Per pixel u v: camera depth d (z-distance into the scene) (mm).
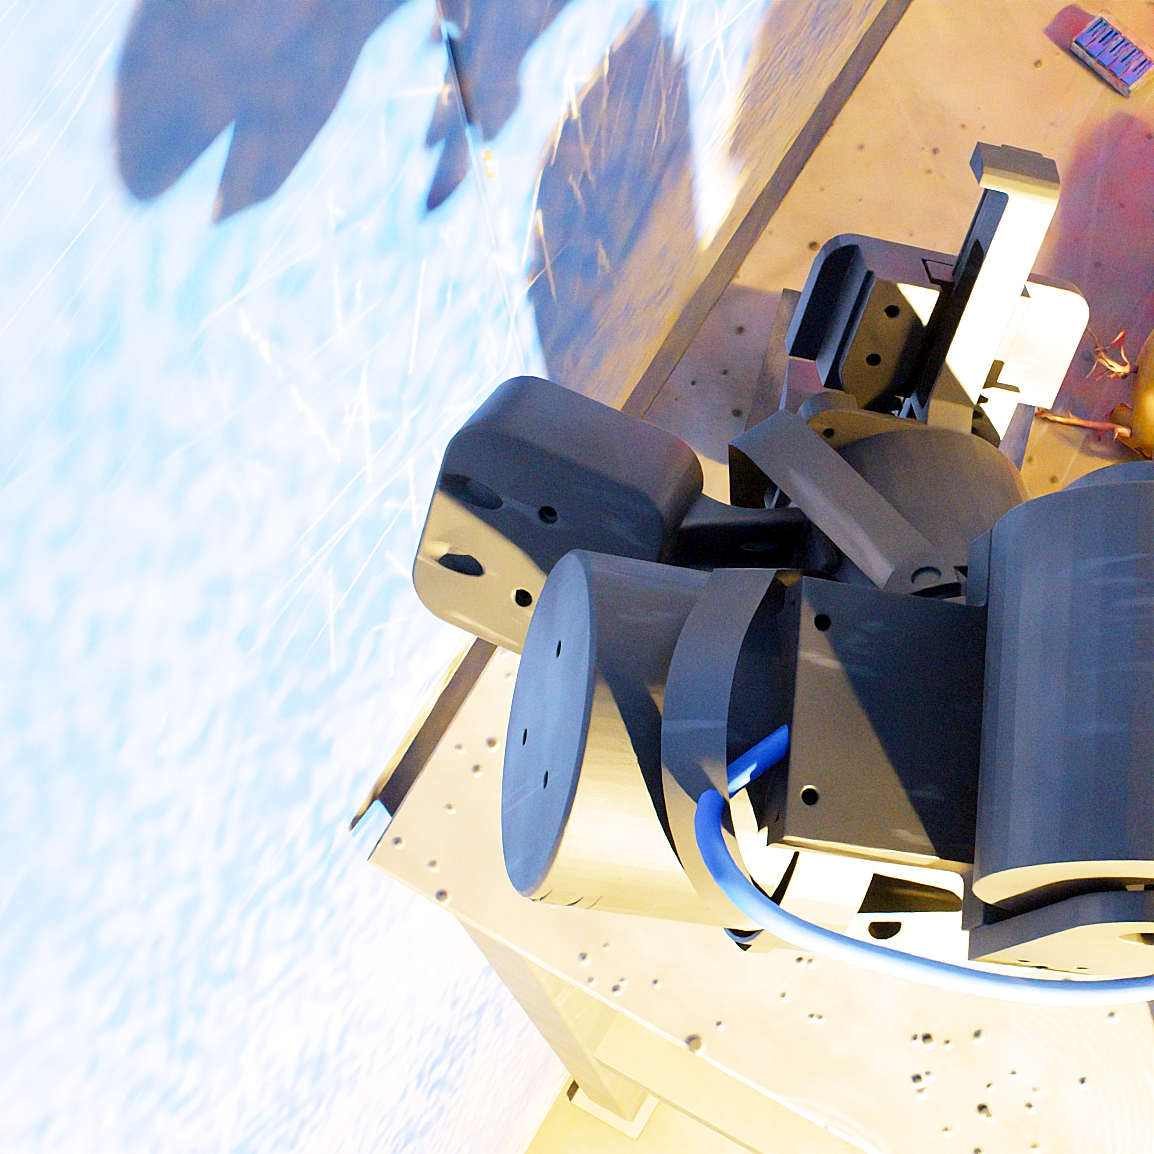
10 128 423
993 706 407
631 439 497
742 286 932
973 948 435
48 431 498
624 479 484
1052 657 396
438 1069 1251
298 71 524
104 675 590
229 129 507
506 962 1045
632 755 423
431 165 626
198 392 561
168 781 670
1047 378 560
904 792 430
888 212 944
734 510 507
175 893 722
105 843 646
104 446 527
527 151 689
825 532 502
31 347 472
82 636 566
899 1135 845
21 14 407
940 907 465
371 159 587
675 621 434
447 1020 1210
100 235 476
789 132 955
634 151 782
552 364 819
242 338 569
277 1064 936
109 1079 746
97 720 600
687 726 418
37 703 560
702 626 427
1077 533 400
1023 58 967
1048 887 404
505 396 496
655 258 870
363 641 777
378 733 845
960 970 429
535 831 440
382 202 608
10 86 416
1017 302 538
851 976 860
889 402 539
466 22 598
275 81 516
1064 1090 853
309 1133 1046
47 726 572
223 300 548
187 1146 870
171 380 543
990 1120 848
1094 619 394
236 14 483
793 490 510
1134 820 382
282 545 664
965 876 439
